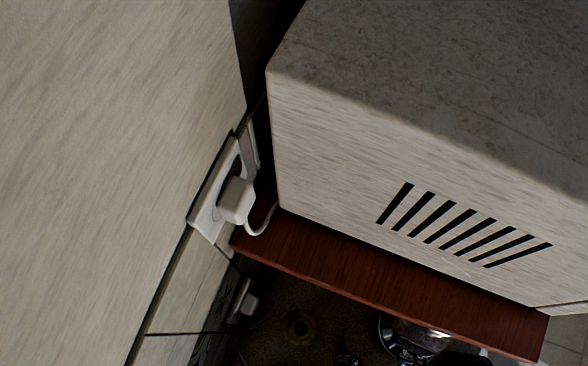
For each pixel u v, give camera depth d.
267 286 0.846
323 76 0.210
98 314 0.222
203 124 0.274
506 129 0.212
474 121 0.211
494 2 0.239
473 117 0.212
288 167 0.328
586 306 0.365
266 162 0.483
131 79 0.170
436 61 0.220
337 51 0.215
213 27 0.224
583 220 0.221
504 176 0.215
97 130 0.161
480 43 0.227
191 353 0.475
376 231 0.399
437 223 0.319
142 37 0.163
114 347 0.260
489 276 0.396
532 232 0.265
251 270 0.695
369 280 0.456
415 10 0.229
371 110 0.209
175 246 0.314
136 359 0.293
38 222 0.144
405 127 0.211
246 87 0.327
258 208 0.466
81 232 0.177
